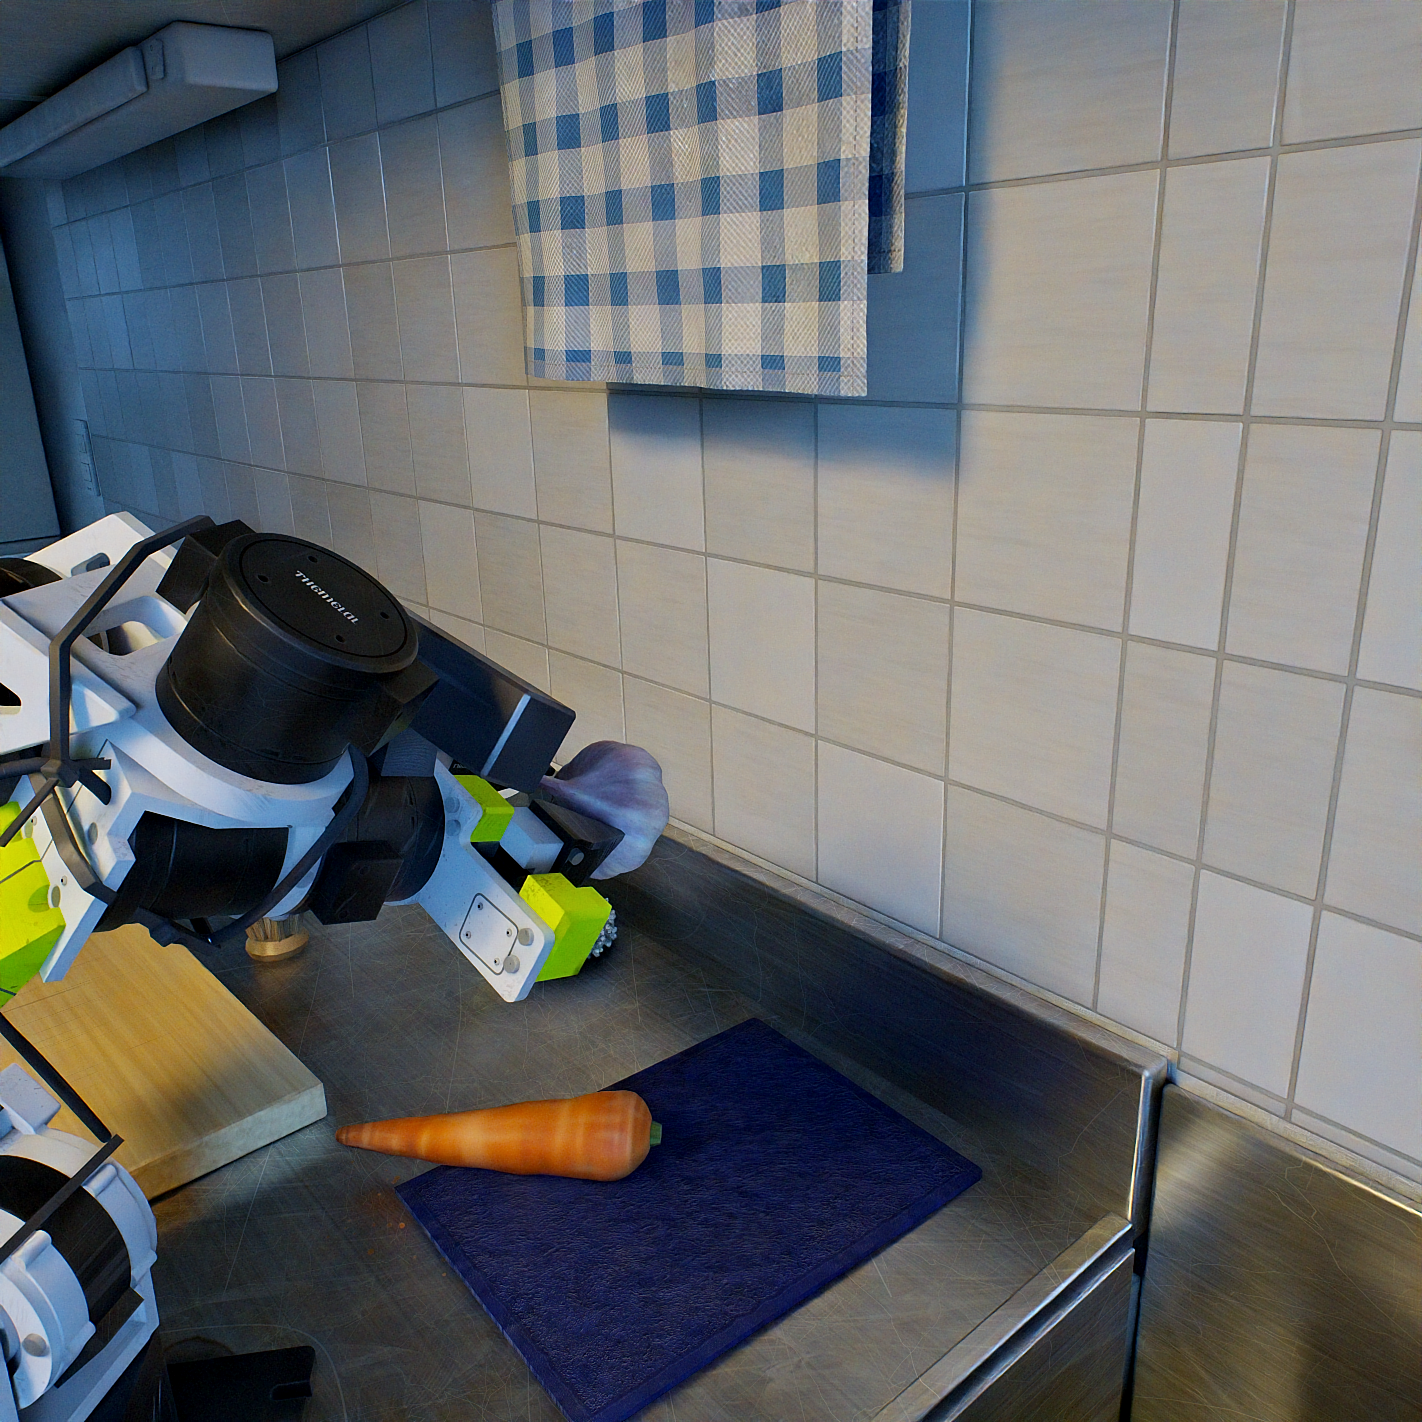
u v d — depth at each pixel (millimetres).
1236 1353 588
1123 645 567
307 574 325
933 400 619
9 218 2040
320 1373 538
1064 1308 575
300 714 310
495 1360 542
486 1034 791
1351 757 496
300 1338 557
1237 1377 591
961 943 691
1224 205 485
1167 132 497
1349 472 471
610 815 483
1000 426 591
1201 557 526
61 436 2102
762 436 724
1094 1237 599
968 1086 678
